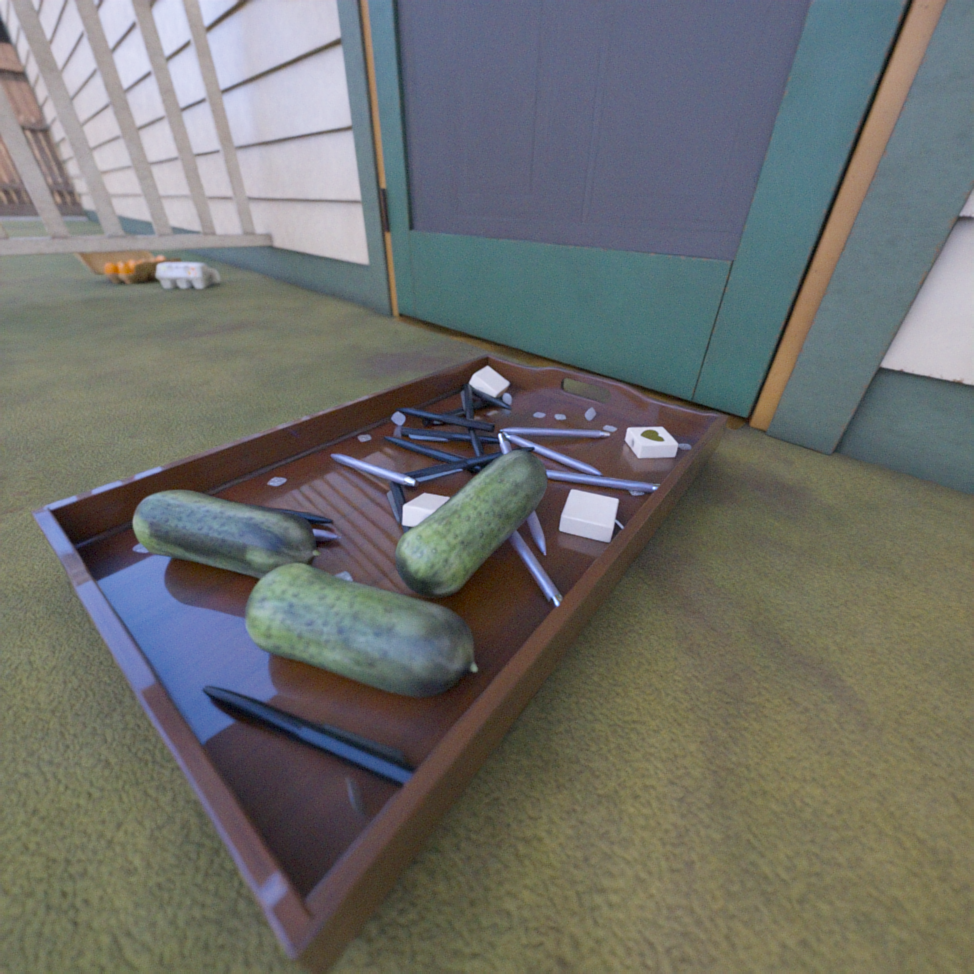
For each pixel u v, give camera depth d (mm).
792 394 566
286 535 294
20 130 1103
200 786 177
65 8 2459
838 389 529
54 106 1124
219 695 237
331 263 1345
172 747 188
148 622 288
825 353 525
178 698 245
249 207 1498
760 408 609
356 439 514
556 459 477
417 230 991
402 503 390
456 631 234
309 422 472
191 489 400
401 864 180
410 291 1087
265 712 229
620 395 568
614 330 722
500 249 832
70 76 2982
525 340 872
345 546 355
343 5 883
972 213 411
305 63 1075
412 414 543
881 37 410
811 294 522
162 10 1547
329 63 1008
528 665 225
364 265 1215
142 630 282
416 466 465
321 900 147
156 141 2142
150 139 2205
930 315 459
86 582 256
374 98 933
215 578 322
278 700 245
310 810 201
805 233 501
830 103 449
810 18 437
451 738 193
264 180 1452
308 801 204
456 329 1014
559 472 443
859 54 423
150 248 1358
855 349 503
